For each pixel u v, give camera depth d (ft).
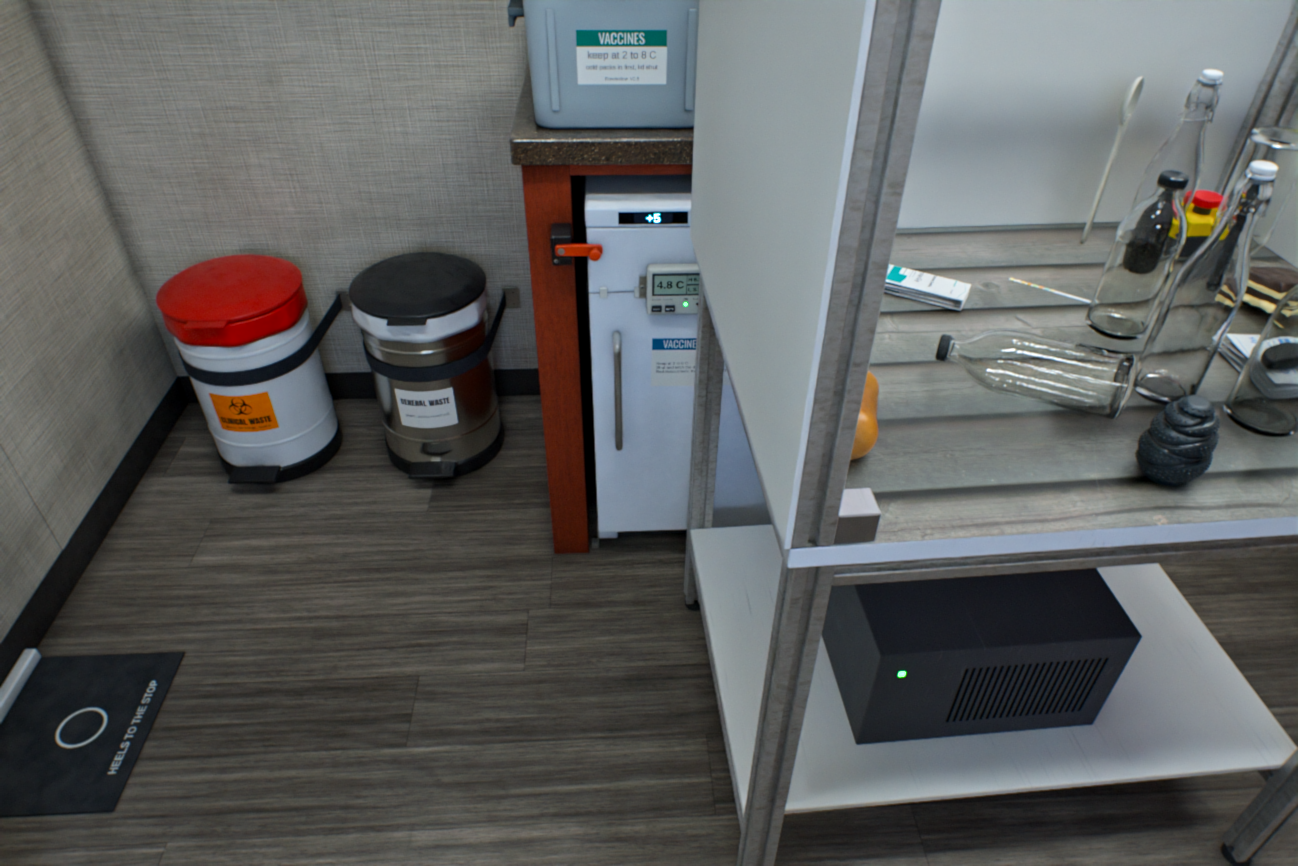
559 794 4.731
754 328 2.836
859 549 2.610
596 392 5.104
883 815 4.665
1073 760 4.096
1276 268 3.696
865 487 2.801
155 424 6.930
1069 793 4.780
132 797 4.680
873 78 1.741
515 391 7.620
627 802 4.701
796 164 2.213
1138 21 3.830
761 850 3.879
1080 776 4.032
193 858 4.429
